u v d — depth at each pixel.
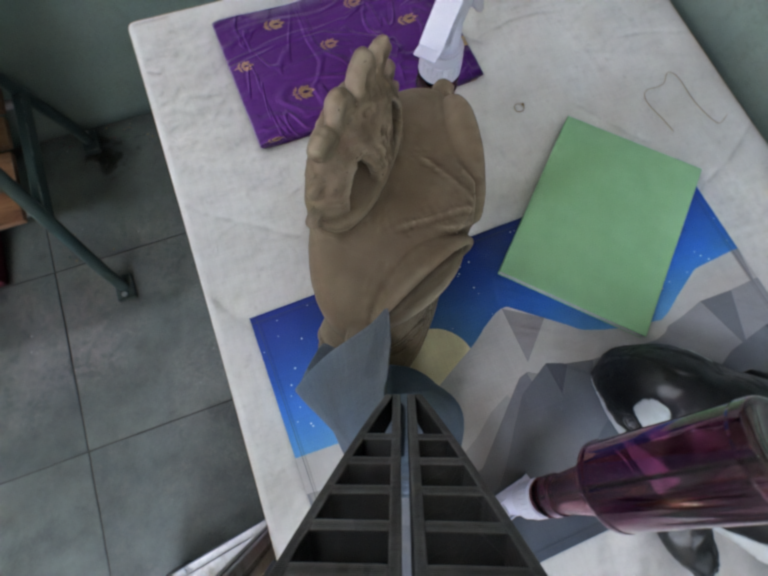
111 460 1.191
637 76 0.568
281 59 0.551
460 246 0.199
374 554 0.083
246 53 0.549
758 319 0.480
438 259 0.190
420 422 0.129
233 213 0.502
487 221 0.508
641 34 0.586
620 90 0.561
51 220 1.031
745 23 0.538
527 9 0.593
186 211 0.502
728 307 0.483
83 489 1.171
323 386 0.200
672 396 0.375
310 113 0.532
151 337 1.283
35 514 1.153
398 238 0.197
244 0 0.585
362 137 0.166
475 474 0.096
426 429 0.124
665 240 0.492
